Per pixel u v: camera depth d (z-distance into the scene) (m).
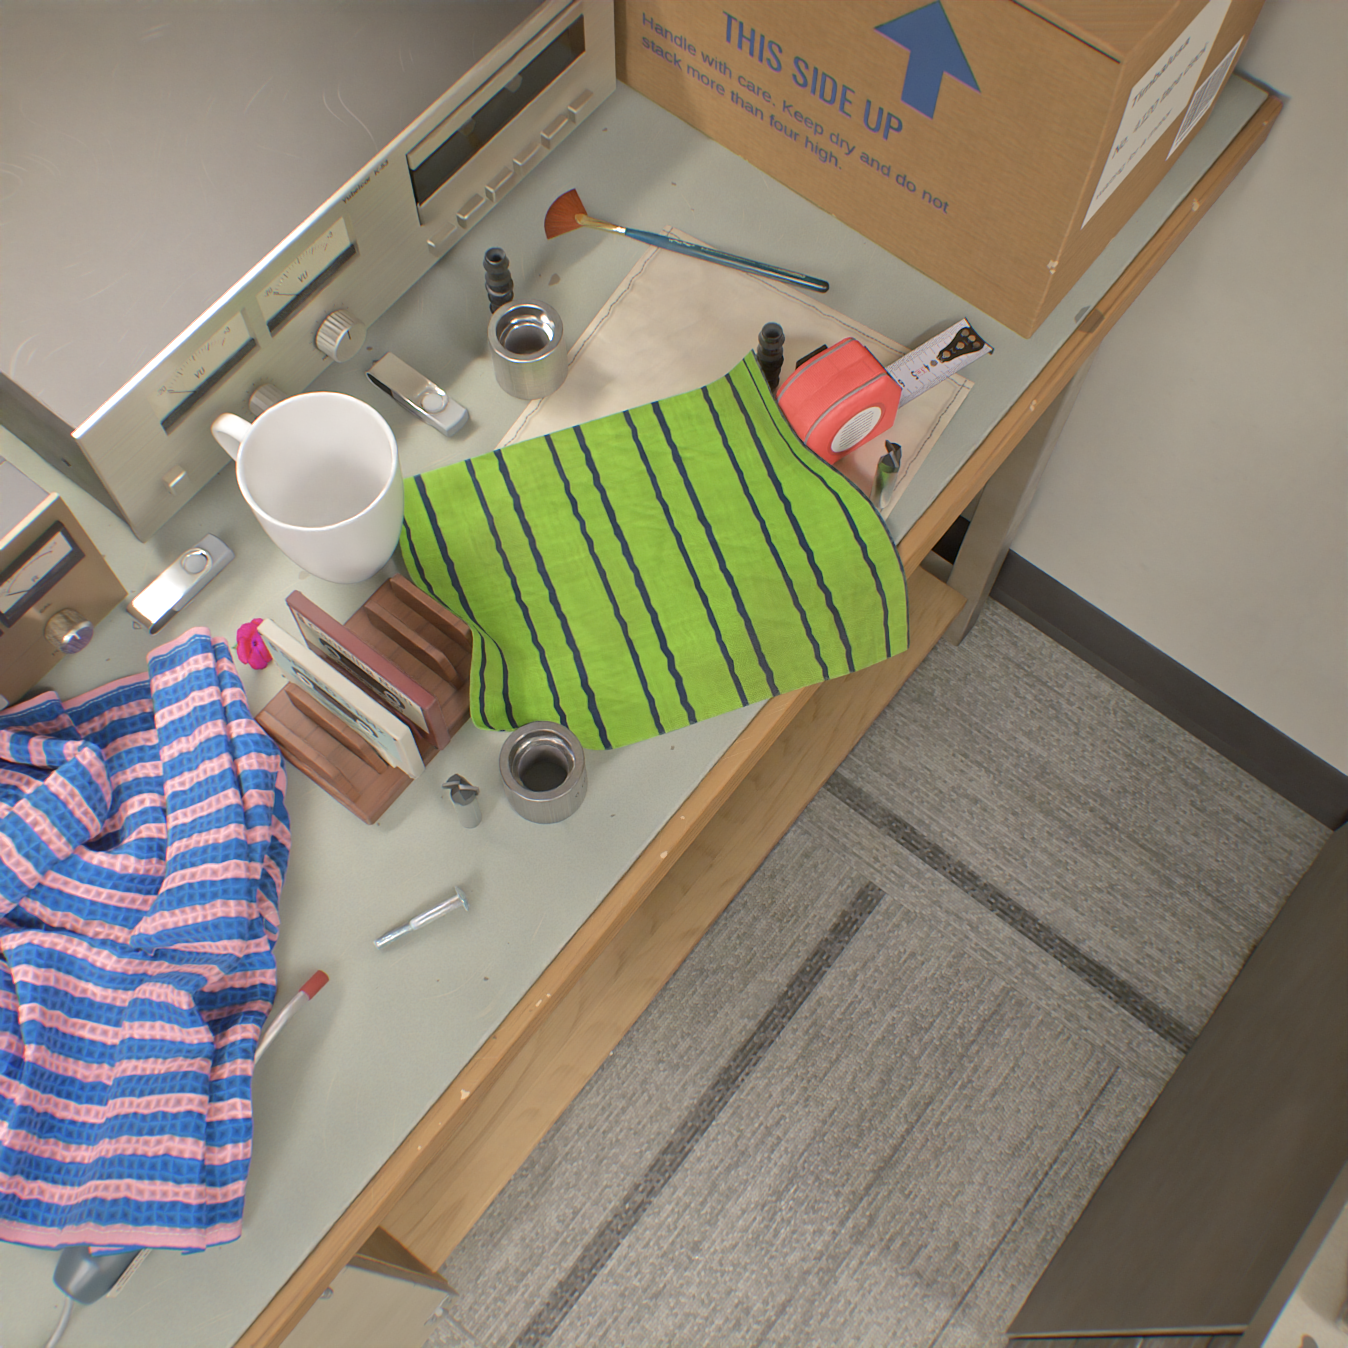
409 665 0.906
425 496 0.961
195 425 0.904
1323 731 1.679
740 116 1.030
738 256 1.021
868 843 1.780
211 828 0.841
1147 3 0.810
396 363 0.982
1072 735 1.834
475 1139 1.532
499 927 0.864
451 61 0.926
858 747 1.823
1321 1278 0.804
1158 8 0.809
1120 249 1.043
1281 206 1.190
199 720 0.866
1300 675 1.629
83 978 0.840
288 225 0.880
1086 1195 1.641
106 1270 0.766
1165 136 0.979
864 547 0.952
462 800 0.838
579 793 0.871
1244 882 1.771
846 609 0.938
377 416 0.865
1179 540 1.589
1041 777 1.813
